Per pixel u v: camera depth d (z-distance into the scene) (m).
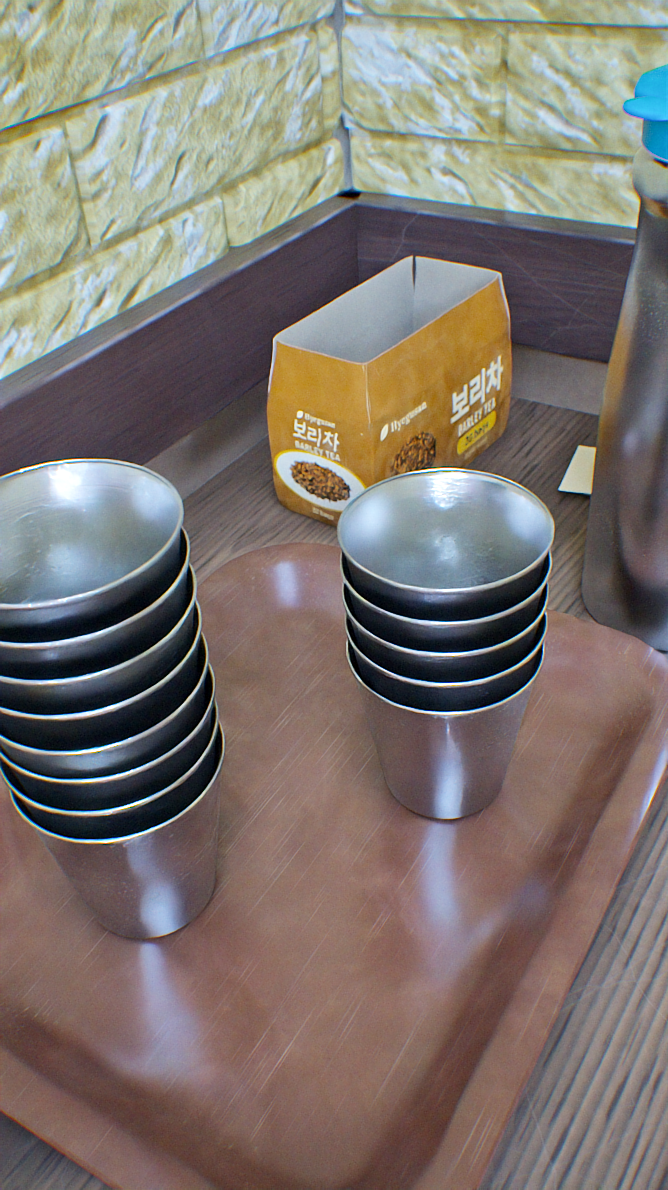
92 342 0.548
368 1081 0.338
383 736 0.395
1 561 0.330
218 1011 0.361
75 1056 0.348
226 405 0.648
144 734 0.309
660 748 0.417
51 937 0.389
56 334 0.542
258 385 0.705
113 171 0.542
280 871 0.405
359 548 0.382
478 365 0.603
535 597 0.353
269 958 0.376
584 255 0.633
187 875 0.365
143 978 0.373
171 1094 0.339
